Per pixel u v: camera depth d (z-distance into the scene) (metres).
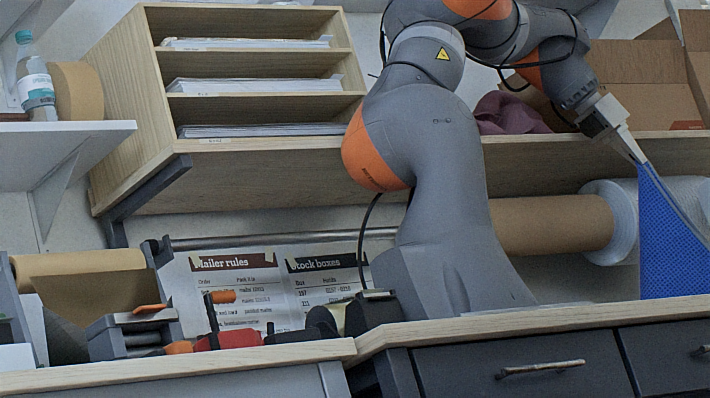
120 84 3.194
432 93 2.852
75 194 3.312
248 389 2.452
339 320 2.775
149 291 2.905
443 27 3.059
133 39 3.150
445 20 3.179
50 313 2.773
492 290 2.712
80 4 3.520
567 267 3.843
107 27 3.527
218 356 2.423
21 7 3.238
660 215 3.392
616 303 2.749
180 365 2.387
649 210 3.405
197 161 3.095
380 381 2.544
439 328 2.555
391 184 2.900
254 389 2.457
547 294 3.779
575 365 2.637
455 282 2.737
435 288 2.729
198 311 3.328
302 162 3.241
